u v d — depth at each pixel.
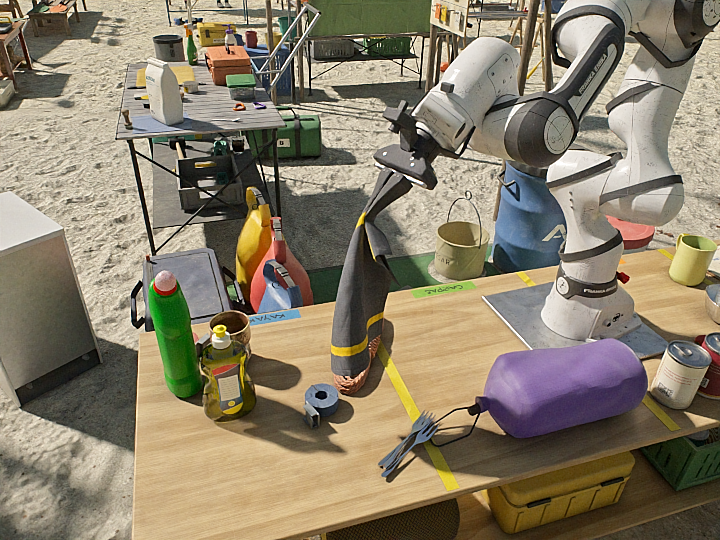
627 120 1.034
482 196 3.538
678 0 0.903
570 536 1.358
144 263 2.261
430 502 0.900
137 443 0.975
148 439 0.982
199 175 3.033
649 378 1.139
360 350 0.894
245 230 2.347
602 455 0.984
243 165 3.213
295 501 0.886
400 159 0.817
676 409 1.068
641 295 1.388
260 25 8.494
